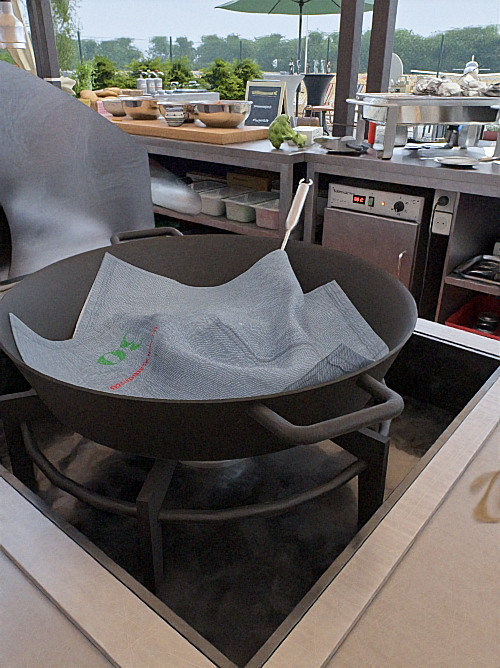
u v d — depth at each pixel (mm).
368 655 328
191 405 397
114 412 420
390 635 340
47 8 4442
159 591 470
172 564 495
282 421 375
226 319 597
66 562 379
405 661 325
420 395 740
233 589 472
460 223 2098
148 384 550
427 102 2091
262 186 2962
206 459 455
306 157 2351
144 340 611
